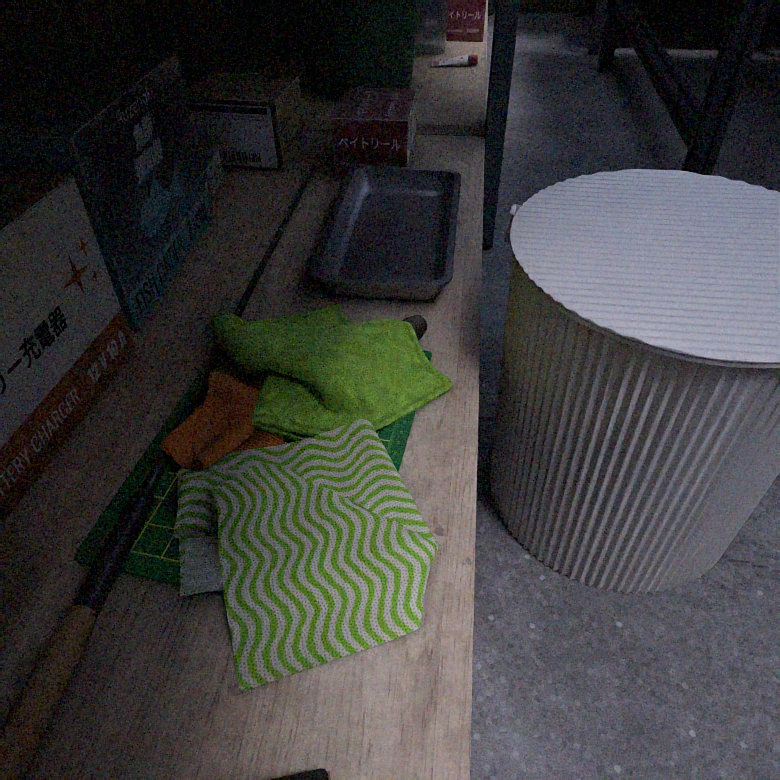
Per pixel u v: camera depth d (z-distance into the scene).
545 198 0.613
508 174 1.429
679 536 0.593
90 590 0.433
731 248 0.543
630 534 0.595
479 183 0.942
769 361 0.430
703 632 0.634
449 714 0.391
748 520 0.732
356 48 1.138
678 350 0.439
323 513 0.484
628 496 0.563
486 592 0.669
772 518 0.734
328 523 0.478
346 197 0.846
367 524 0.472
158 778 0.367
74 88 0.637
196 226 0.822
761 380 0.449
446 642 0.425
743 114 1.684
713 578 0.678
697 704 0.583
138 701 0.399
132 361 0.647
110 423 0.582
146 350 0.660
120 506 0.508
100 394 0.608
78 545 0.485
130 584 0.460
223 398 0.574
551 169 1.445
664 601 0.659
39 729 0.371
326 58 1.166
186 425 0.553
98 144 0.586
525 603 0.660
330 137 1.082
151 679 0.409
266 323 0.619
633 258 0.531
